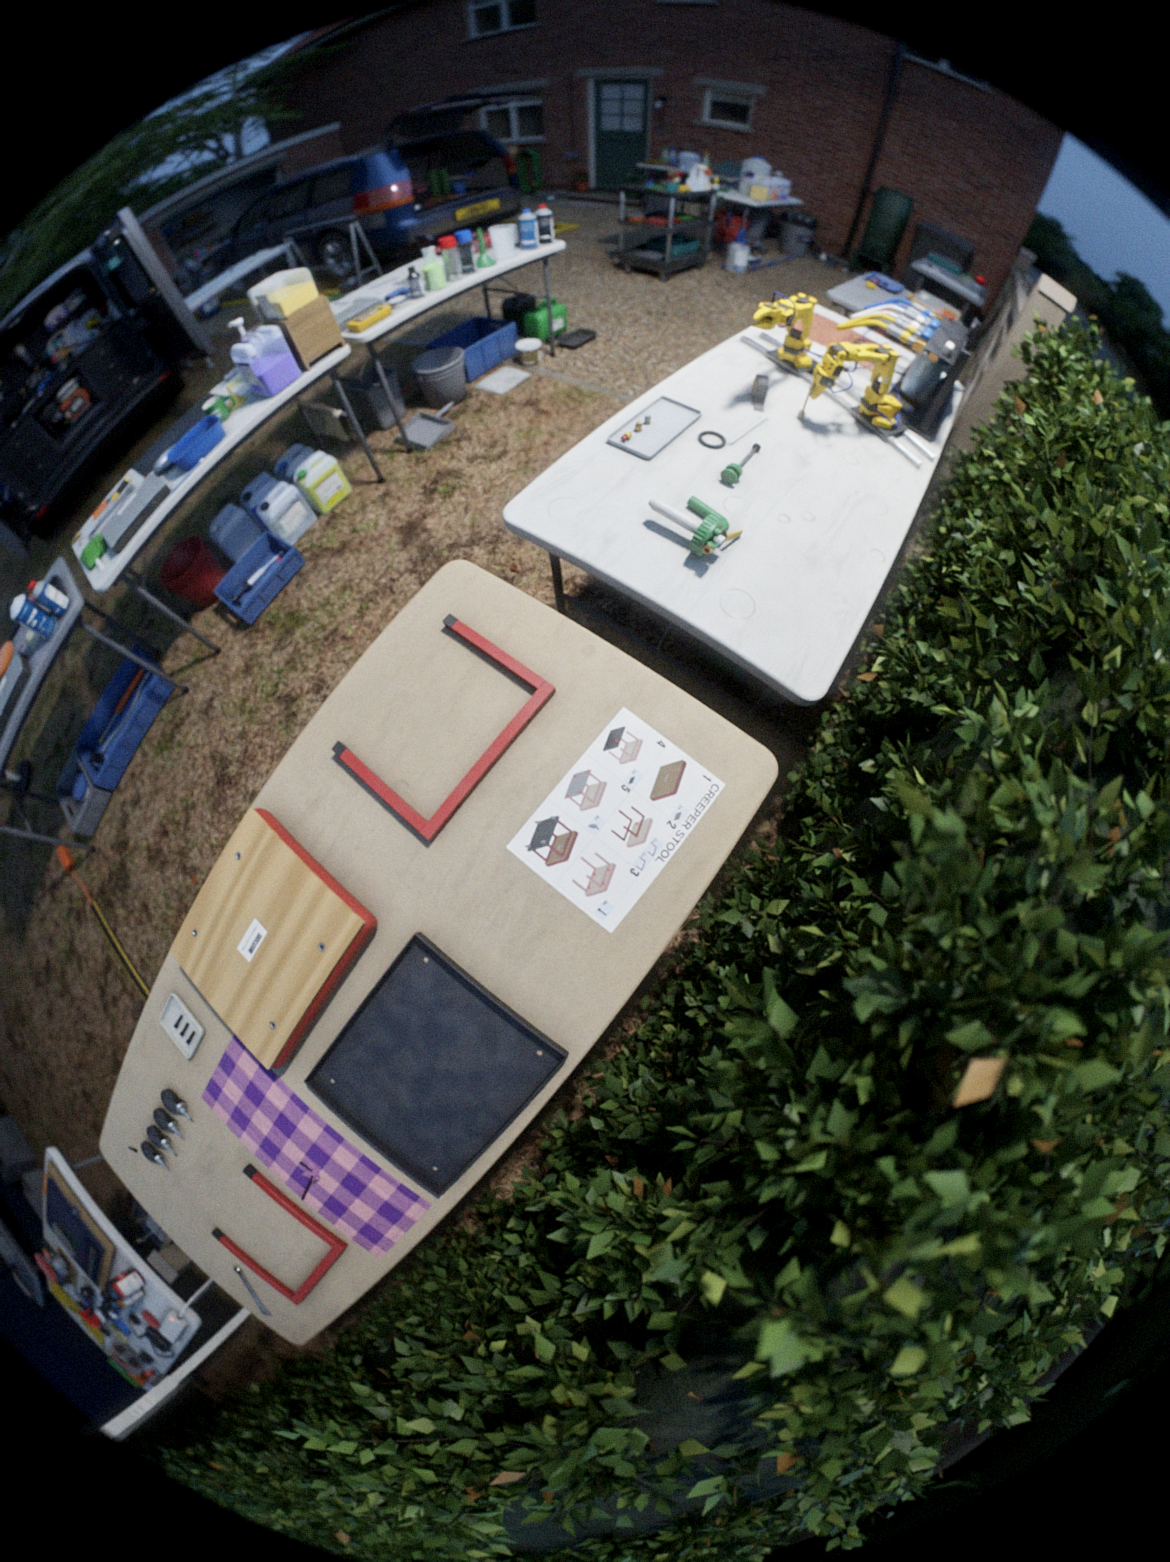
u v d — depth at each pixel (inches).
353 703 32.68
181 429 43.50
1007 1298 5.61
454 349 69.83
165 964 28.37
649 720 32.17
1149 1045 6.70
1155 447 16.26
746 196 73.09
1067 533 15.13
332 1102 26.14
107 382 58.37
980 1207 7.36
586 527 35.71
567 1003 28.40
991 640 23.00
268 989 26.10
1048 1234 4.22
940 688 32.53
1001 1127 10.14
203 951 26.51
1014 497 30.94
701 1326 12.20
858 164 57.64
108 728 63.01
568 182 122.06
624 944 29.16
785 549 35.33
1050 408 19.88
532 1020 28.16
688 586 34.43
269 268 98.27
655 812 30.85
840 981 26.10
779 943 29.62
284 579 67.53
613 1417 8.39
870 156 50.25
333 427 62.14
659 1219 17.87
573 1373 10.93
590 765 31.52
